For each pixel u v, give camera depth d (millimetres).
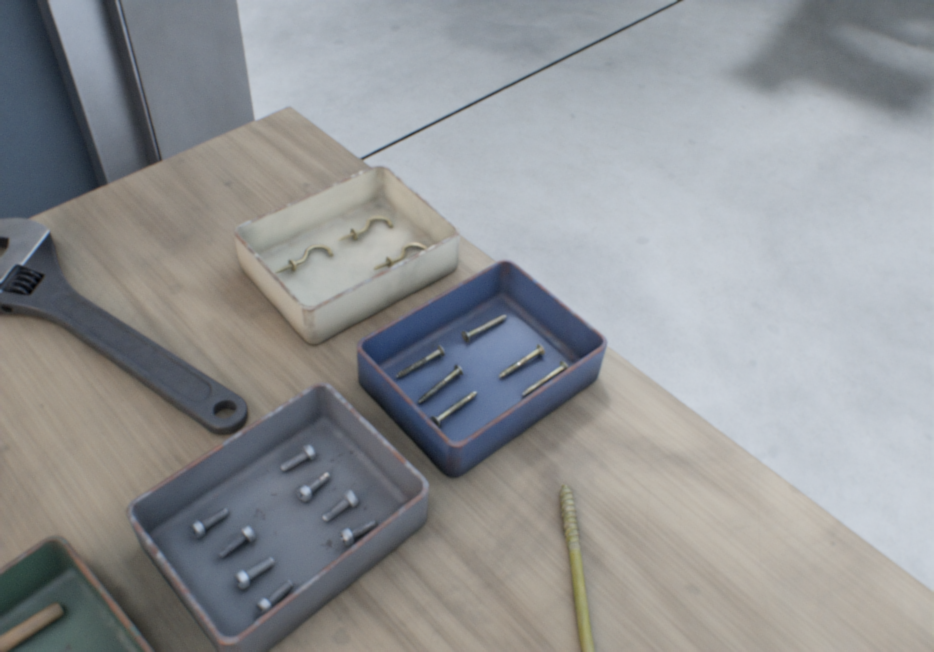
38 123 1377
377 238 594
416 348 526
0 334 522
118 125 1454
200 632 404
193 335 529
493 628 412
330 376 513
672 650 409
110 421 483
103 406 490
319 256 579
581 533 449
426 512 438
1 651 391
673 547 447
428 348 528
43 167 1429
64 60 1289
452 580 428
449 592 424
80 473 459
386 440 442
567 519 448
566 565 437
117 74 1398
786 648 413
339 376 513
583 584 423
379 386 482
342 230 598
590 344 510
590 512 458
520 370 519
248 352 522
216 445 476
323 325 517
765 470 482
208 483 444
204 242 587
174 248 581
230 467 450
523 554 440
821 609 427
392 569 430
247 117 1579
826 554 448
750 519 460
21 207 1443
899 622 425
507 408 499
